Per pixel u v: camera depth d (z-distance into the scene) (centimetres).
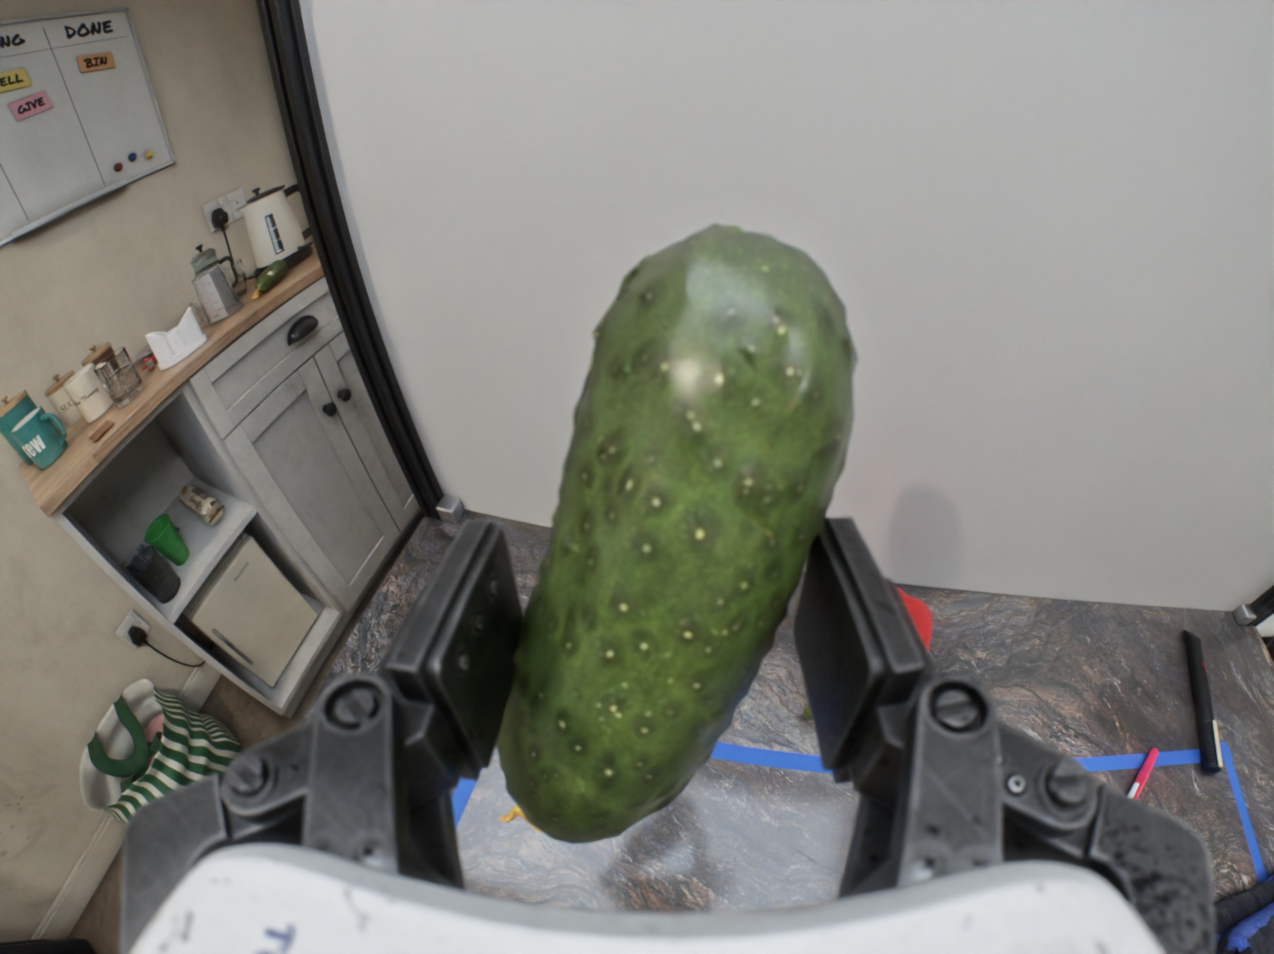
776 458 6.7
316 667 114.0
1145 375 18.3
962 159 16.3
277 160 103.7
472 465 41.6
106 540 72.9
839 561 7.7
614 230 24.6
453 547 8.4
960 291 20.8
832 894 20.4
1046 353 20.7
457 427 38.9
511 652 9.4
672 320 6.9
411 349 34.4
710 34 16.1
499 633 8.8
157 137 64.7
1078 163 13.7
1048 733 24.5
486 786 27.7
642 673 7.3
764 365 6.5
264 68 84.6
